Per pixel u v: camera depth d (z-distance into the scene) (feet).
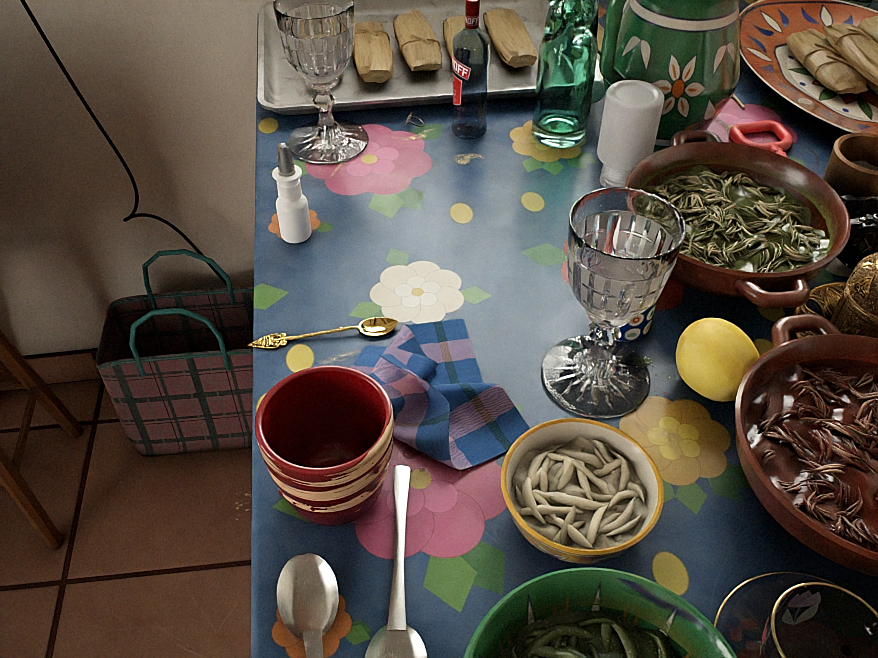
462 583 1.845
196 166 4.532
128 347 5.076
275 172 2.515
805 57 3.351
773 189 2.653
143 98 4.206
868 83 3.272
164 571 4.589
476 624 1.779
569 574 1.622
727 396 2.110
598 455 1.951
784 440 1.931
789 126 3.141
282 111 3.146
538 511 1.844
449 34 3.461
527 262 2.597
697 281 2.340
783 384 2.061
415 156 3.002
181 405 4.769
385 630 1.740
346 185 2.880
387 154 3.011
